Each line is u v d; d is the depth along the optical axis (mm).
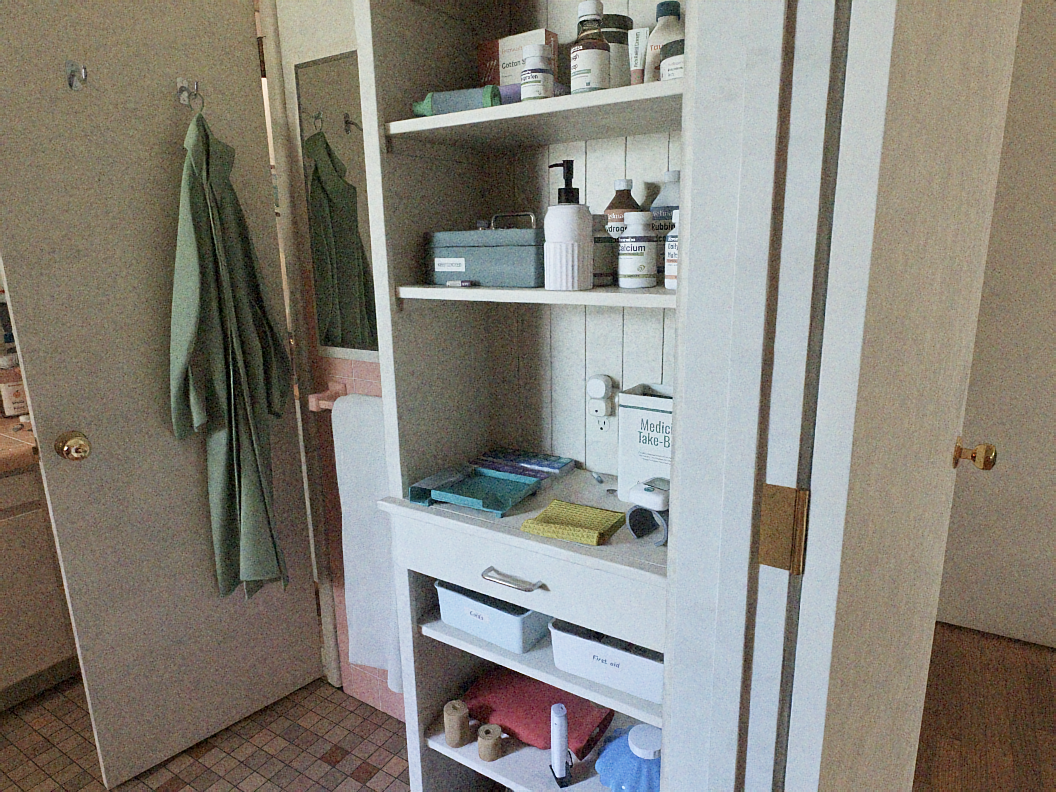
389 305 1149
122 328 1530
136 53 1471
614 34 1046
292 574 1947
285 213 1726
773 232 617
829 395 619
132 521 1606
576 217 972
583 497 1216
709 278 658
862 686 827
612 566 969
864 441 649
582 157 1223
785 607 686
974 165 969
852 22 550
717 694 738
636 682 1079
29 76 1342
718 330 664
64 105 1390
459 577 1165
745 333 639
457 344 1346
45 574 1962
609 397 1290
